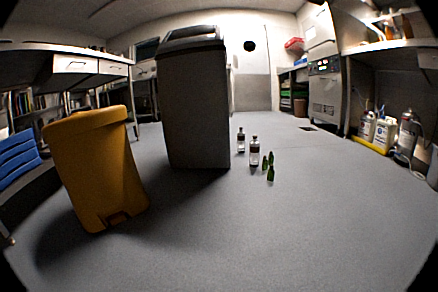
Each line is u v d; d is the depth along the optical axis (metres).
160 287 0.178
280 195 0.488
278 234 0.322
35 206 0.231
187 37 0.557
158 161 0.863
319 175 0.561
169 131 0.673
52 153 0.205
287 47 2.318
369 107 0.911
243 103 2.917
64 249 0.158
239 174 0.672
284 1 1.691
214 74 0.569
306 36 1.214
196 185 0.606
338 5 0.815
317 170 0.606
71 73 0.495
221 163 0.705
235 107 2.956
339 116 1.008
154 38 2.540
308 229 0.307
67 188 0.243
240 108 2.956
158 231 0.356
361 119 0.834
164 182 0.633
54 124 0.181
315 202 0.407
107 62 0.791
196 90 0.599
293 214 0.383
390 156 0.498
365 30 0.596
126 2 1.336
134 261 0.235
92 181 0.278
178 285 0.192
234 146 1.043
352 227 0.240
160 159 0.892
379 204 0.249
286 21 2.180
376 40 0.537
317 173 0.581
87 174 0.266
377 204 0.255
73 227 0.265
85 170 0.261
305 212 0.376
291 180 0.570
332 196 0.406
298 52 2.327
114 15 1.568
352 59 0.733
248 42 3.763
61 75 0.433
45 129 0.169
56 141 0.199
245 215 0.418
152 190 0.568
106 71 0.804
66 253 0.150
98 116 0.276
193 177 0.672
